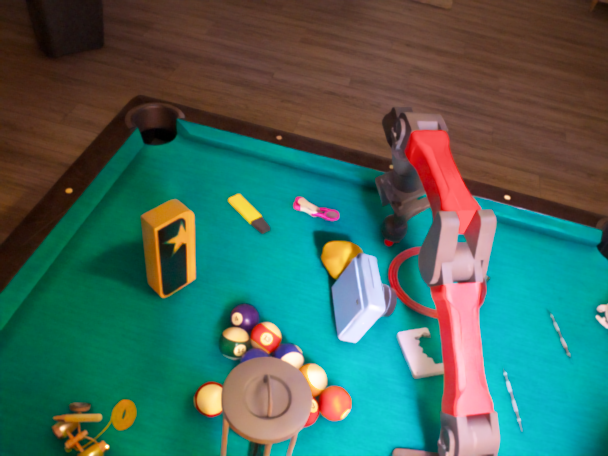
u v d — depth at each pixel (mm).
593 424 1040
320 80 3192
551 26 4190
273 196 1361
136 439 911
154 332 1057
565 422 1036
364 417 993
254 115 2871
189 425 940
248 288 1159
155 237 984
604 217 1413
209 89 2983
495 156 2903
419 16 3978
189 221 1033
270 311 1126
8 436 884
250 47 3351
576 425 1034
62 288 1096
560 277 1299
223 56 3238
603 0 4426
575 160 2979
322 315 1136
